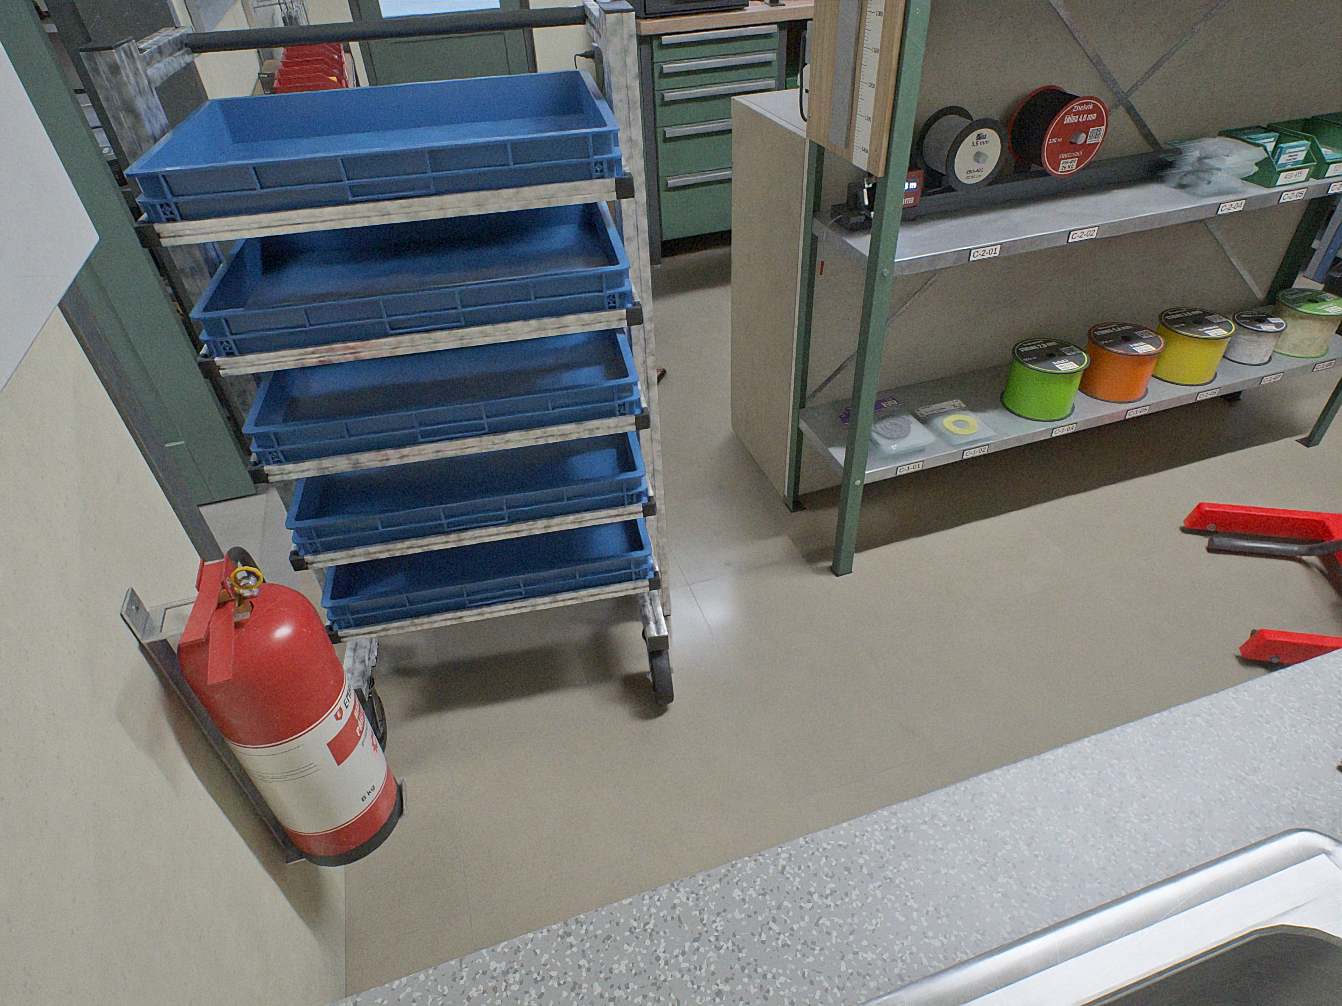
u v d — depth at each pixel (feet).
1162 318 6.480
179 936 2.595
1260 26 5.730
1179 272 6.918
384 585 5.056
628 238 4.179
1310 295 6.759
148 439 3.236
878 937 1.402
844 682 5.520
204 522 3.640
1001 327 6.640
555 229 4.753
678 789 4.936
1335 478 7.031
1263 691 1.770
